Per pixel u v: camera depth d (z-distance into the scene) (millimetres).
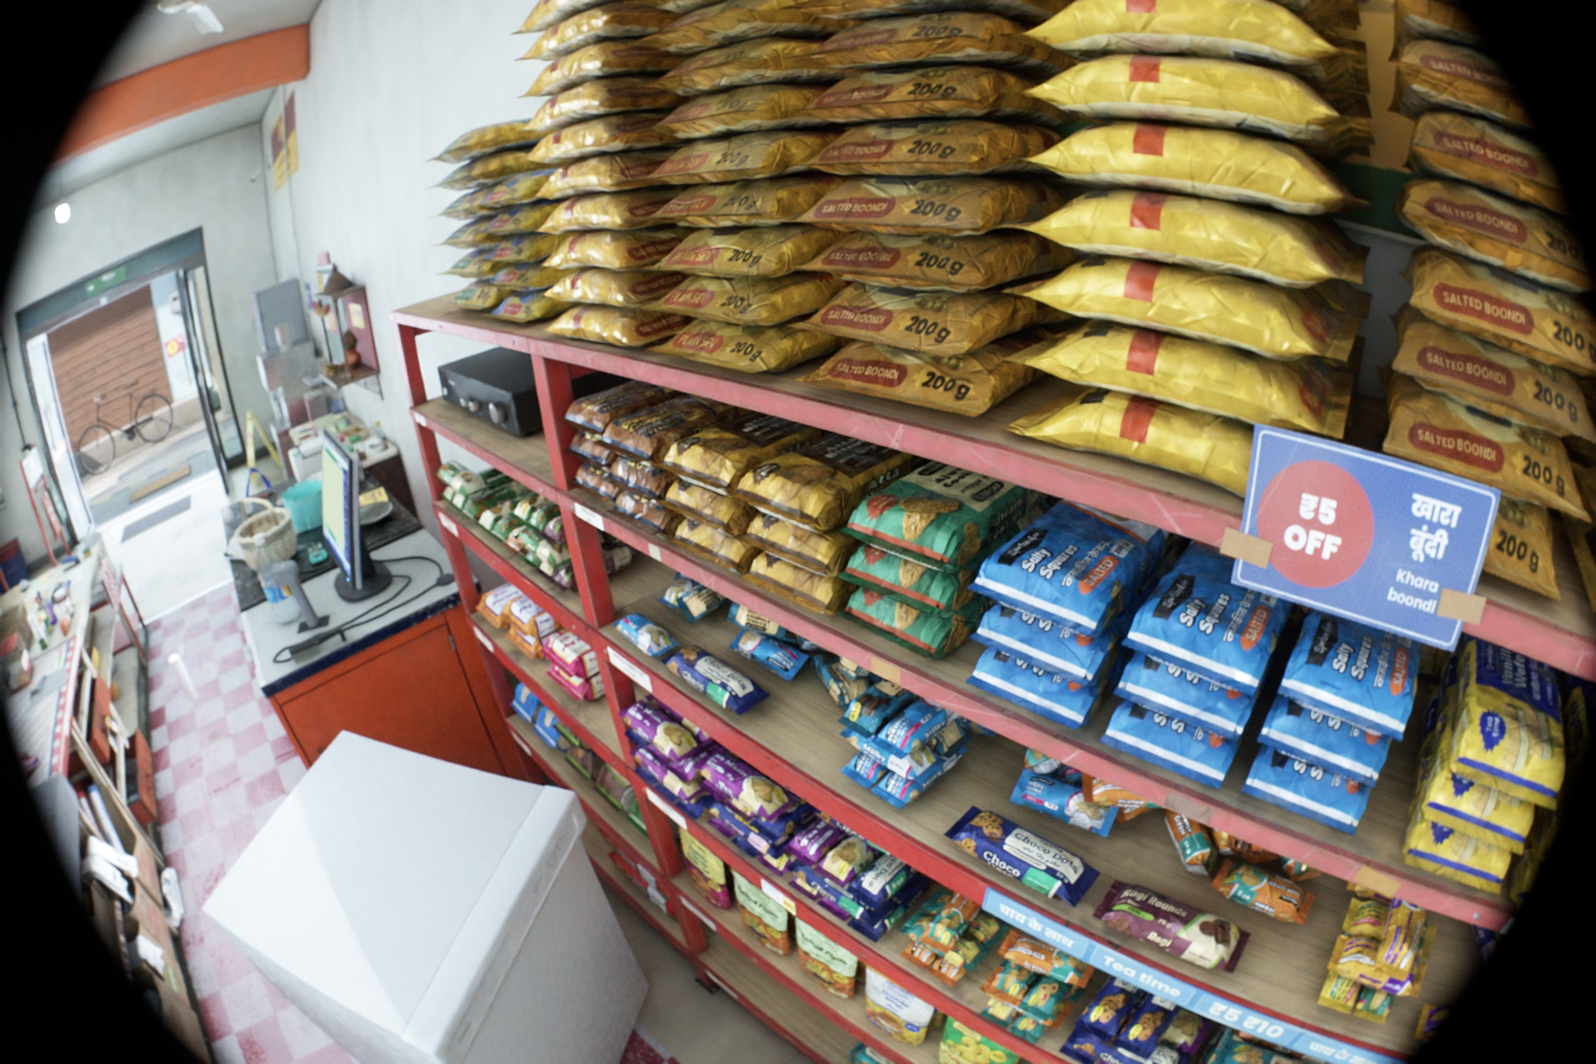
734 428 855
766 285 672
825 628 739
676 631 1163
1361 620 355
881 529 654
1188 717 476
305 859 1075
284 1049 1278
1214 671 450
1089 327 475
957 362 575
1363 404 576
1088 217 420
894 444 587
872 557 682
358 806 1223
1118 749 519
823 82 651
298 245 4330
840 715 969
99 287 4232
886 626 689
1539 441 274
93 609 2716
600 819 1633
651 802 1367
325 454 1881
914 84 496
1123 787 534
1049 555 564
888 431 586
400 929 971
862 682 971
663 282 827
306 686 1581
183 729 2532
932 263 542
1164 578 531
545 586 1304
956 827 752
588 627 1188
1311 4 290
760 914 1257
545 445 1254
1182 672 490
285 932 908
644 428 878
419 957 926
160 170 4340
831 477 720
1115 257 447
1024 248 564
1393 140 474
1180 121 370
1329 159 456
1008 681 598
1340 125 295
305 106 3316
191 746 2437
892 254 565
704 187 692
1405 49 249
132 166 4069
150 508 5171
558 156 805
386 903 1017
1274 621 456
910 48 471
